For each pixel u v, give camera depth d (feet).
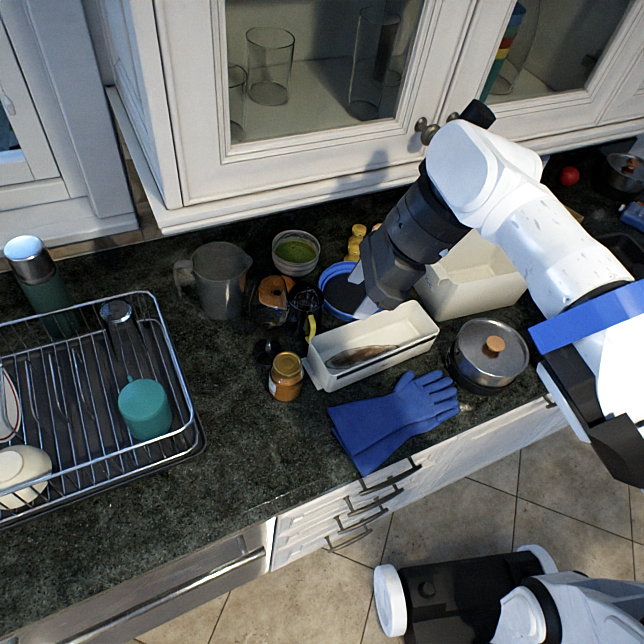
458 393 3.435
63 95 2.522
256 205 2.206
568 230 1.332
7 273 3.201
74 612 2.915
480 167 1.447
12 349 3.227
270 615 5.026
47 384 3.004
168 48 1.578
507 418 4.264
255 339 3.511
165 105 1.720
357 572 5.375
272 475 2.916
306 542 4.656
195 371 3.290
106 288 3.635
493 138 1.568
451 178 1.548
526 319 3.954
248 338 3.509
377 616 5.136
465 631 4.661
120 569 2.526
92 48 2.420
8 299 3.341
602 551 5.840
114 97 2.566
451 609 4.698
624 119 3.066
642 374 1.169
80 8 2.271
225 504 2.780
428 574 4.806
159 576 3.145
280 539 4.004
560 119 2.808
